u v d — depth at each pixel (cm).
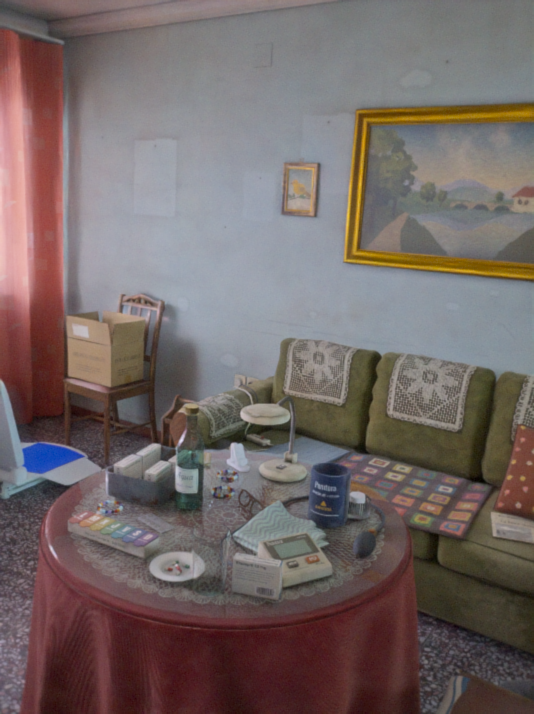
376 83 314.0
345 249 331.4
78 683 139.7
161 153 392.7
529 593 220.2
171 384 416.6
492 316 300.7
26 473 334.3
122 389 384.9
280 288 361.1
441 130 299.6
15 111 393.4
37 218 429.4
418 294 318.4
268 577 129.9
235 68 355.6
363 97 318.6
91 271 441.1
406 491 262.8
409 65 304.1
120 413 446.5
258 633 124.0
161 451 191.6
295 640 126.1
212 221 379.6
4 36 381.4
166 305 408.8
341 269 339.0
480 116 288.3
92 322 376.0
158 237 404.0
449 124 297.2
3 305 417.0
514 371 299.0
